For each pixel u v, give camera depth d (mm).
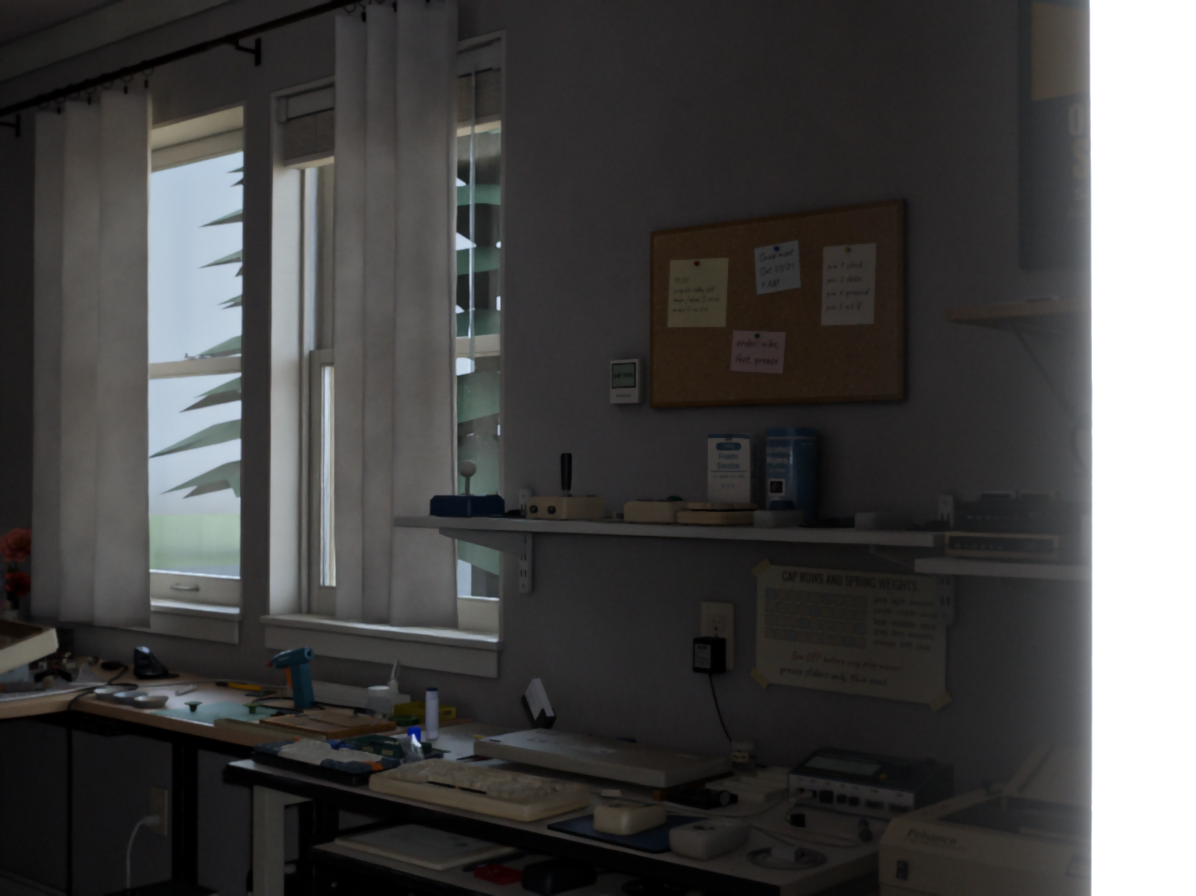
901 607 2403
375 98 3100
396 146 3039
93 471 3914
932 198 2382
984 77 2325
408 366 3022
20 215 4307
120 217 3798
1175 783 53
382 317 3099
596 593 2837
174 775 3556
